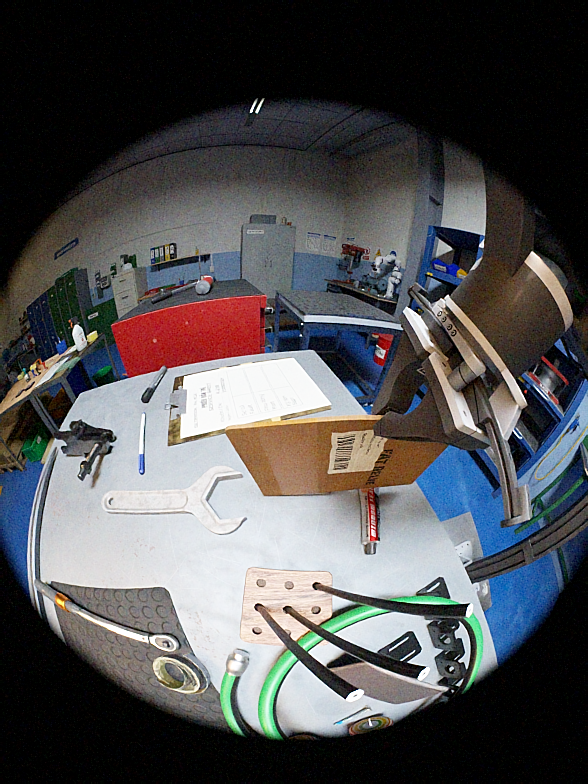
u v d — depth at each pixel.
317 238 2.894
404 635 0.113
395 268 2.050
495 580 0.528
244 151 1.059
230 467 0.291
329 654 0.109
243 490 0.266
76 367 1.154
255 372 0.477
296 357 0.558
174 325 0.532
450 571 0.171
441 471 1.233
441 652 0.072
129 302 2.164
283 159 1.376
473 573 0.276
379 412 0.141
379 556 0.205
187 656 0.078
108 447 0.263
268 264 2.759
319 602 0.150
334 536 0.227
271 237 2.408
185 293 0.670
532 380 0.646
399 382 0.127
